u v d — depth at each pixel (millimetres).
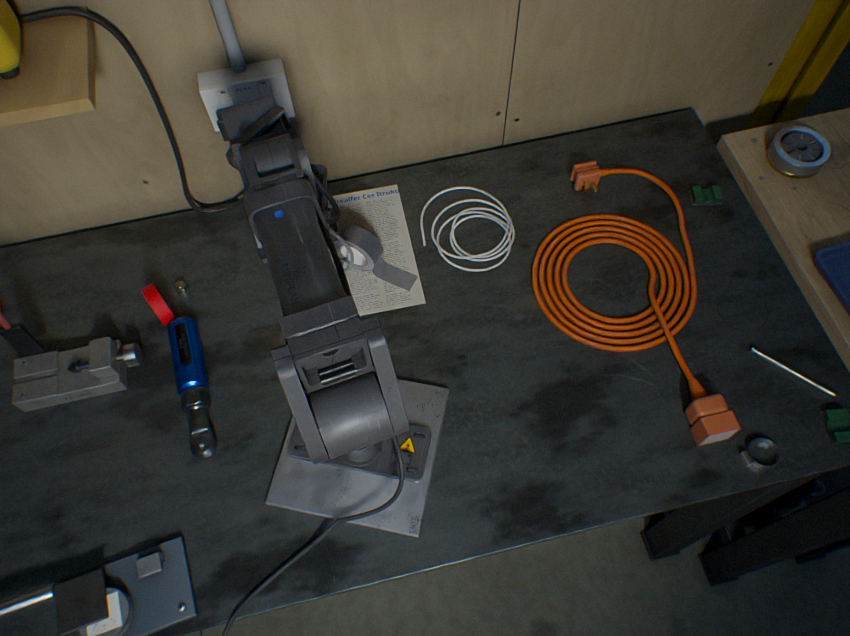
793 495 1458
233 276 1085
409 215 1132
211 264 1097
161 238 1124
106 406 987
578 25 1020
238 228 1129
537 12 981
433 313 1043
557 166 1172
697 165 1164
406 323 1036
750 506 1227
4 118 748
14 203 1067
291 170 623
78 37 796
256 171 625
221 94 925
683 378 982
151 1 835
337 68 984
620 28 1044
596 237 1096
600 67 1105
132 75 917
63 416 981
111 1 823
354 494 906
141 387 999
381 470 910
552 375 989
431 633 1652
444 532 890
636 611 1663
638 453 932
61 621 819
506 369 996
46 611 859
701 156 1173
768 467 912
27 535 904
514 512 899
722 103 1256
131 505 918
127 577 864
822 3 1141
